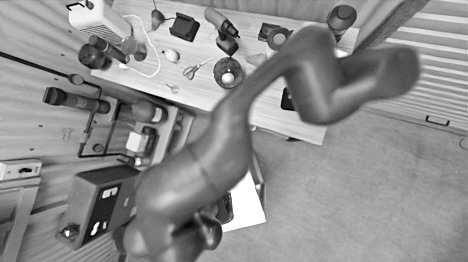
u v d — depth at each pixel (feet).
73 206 3.768
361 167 4.823
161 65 3.104
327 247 4.885
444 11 1.771
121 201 4.558
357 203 4.788
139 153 4.459
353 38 2.408
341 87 0.832
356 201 4.797
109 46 2.836
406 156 4.601
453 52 2.176
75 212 3.745
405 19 1.890
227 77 2.468
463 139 4.251
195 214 0.950
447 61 2.354
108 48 2.828
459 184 4.311
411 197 4.517
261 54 2.486
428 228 4.394
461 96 3.012
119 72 3.312
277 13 2.670
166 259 0.791
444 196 4.363
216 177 0.725
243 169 0.779
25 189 2.973
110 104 3.803
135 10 3.323
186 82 2.965
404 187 4.566
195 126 6.069
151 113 4.062
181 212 0.740
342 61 1.009
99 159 4.297
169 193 0.704
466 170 4.298
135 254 1.035
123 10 3.392
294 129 2.508
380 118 4.796
